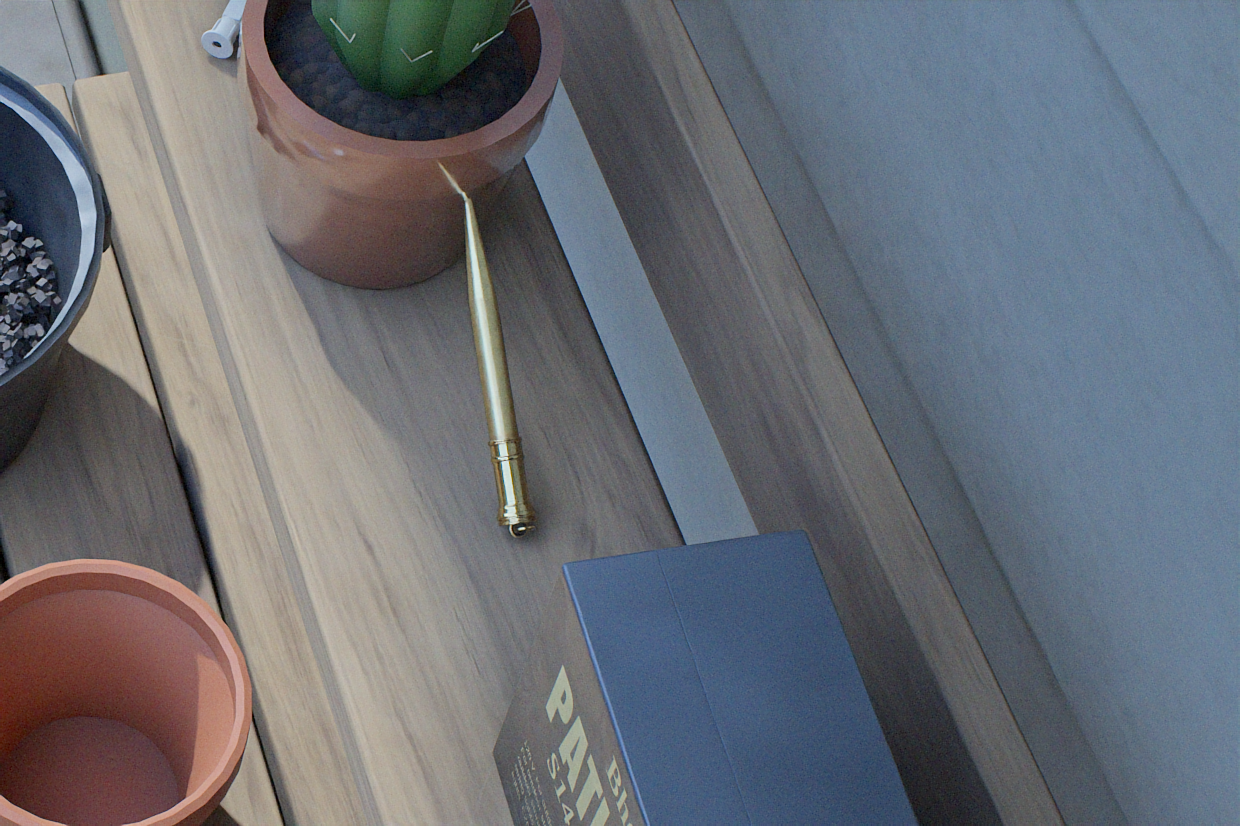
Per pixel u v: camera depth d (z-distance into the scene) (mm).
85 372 1193
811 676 569
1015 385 703
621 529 707
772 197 847
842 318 813
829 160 785
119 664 1054
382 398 729
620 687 567
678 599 579
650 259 747
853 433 654
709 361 718
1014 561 715
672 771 556
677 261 727
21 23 1687
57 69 1665
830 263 815
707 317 713
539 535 705
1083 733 713
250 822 1069
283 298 748
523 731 635
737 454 710
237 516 1151
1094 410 669
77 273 1089
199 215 764
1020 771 603
